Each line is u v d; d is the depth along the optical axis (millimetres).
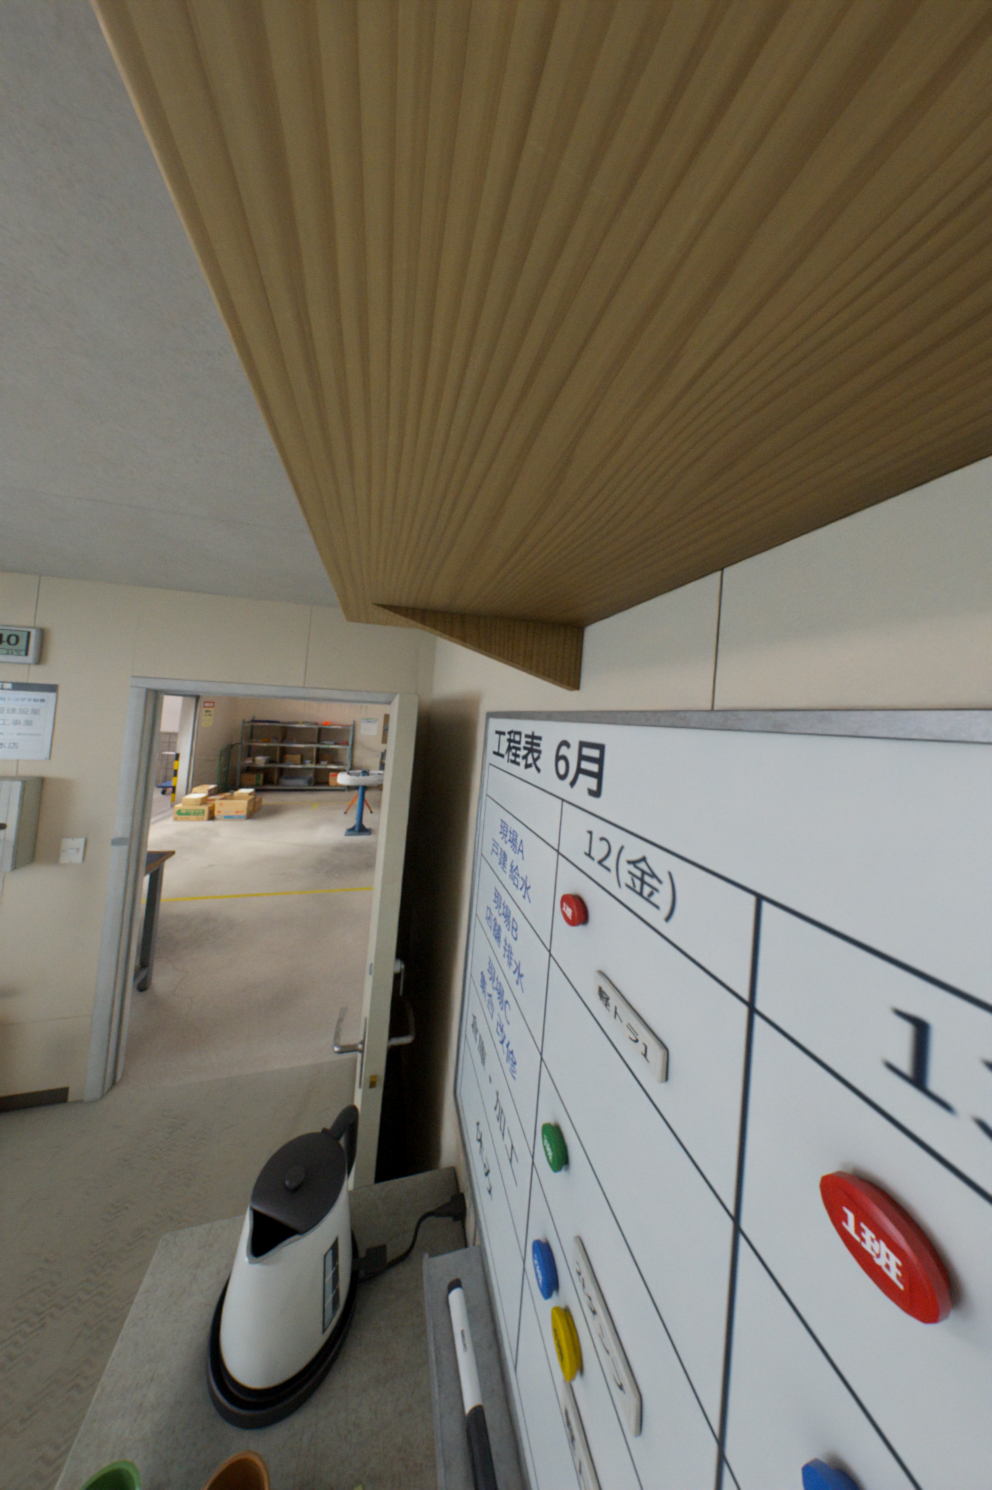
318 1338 463
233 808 4849
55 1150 1235
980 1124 114
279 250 84
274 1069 1549
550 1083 361
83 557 1175
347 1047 783
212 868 3408
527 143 67
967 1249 115
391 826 749
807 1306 152
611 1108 274
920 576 150
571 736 384
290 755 6852
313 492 178
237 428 593
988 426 121
